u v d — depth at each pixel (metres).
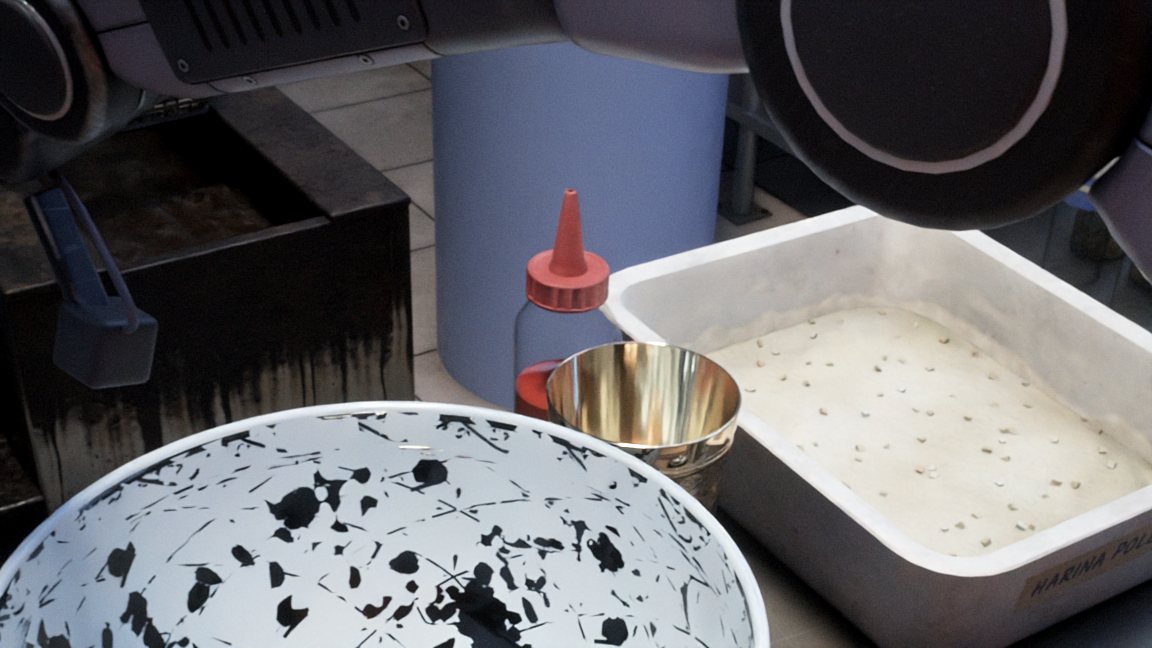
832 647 0.853
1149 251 0.288
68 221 0.536
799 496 0.841
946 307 1.048
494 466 0.750
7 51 0.453
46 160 0.500
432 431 0.747
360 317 0.950
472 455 0.750
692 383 0.804
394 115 3.551
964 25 0.277
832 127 0.304
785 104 0.309
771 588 0.889
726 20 0.321
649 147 2.381
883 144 0.298
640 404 0.818
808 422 0.946
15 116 0.476
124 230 0.985
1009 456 0.930
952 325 1.043
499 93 2.334
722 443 0.751
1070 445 0.942
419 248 3.066
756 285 1.012
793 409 0.956
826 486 0.798
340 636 0.765
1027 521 0.886
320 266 0.916
